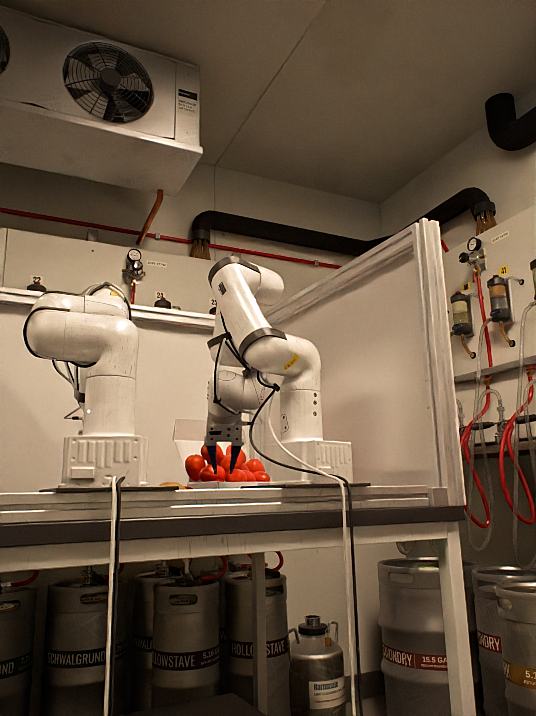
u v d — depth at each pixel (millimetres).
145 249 2505
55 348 906
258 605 1777
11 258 2138
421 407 1277
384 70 2154
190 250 2598
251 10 1873
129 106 1876
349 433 1504
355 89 2253
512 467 2215
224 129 2481
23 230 2297
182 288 2409
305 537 973
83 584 1960
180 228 2600
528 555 2118
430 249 1257
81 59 1929
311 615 2313
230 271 1125
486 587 2015
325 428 1604
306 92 2263
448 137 2574
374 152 2675
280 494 971
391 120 2447
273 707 1832
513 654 1570
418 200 2859
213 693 1783
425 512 1095
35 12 1861
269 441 1885
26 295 1654
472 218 2513
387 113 2401
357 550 2631
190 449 1606
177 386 1850
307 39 1998
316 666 2141
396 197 3026
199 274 2457
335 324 1607
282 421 1092
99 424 895
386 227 3085
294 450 1026
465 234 2544
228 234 2702
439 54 2082
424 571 2096
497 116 2279
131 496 853
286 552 2481
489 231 2257
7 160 1977
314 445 1008
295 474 1016
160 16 1888
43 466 1611
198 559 2312
